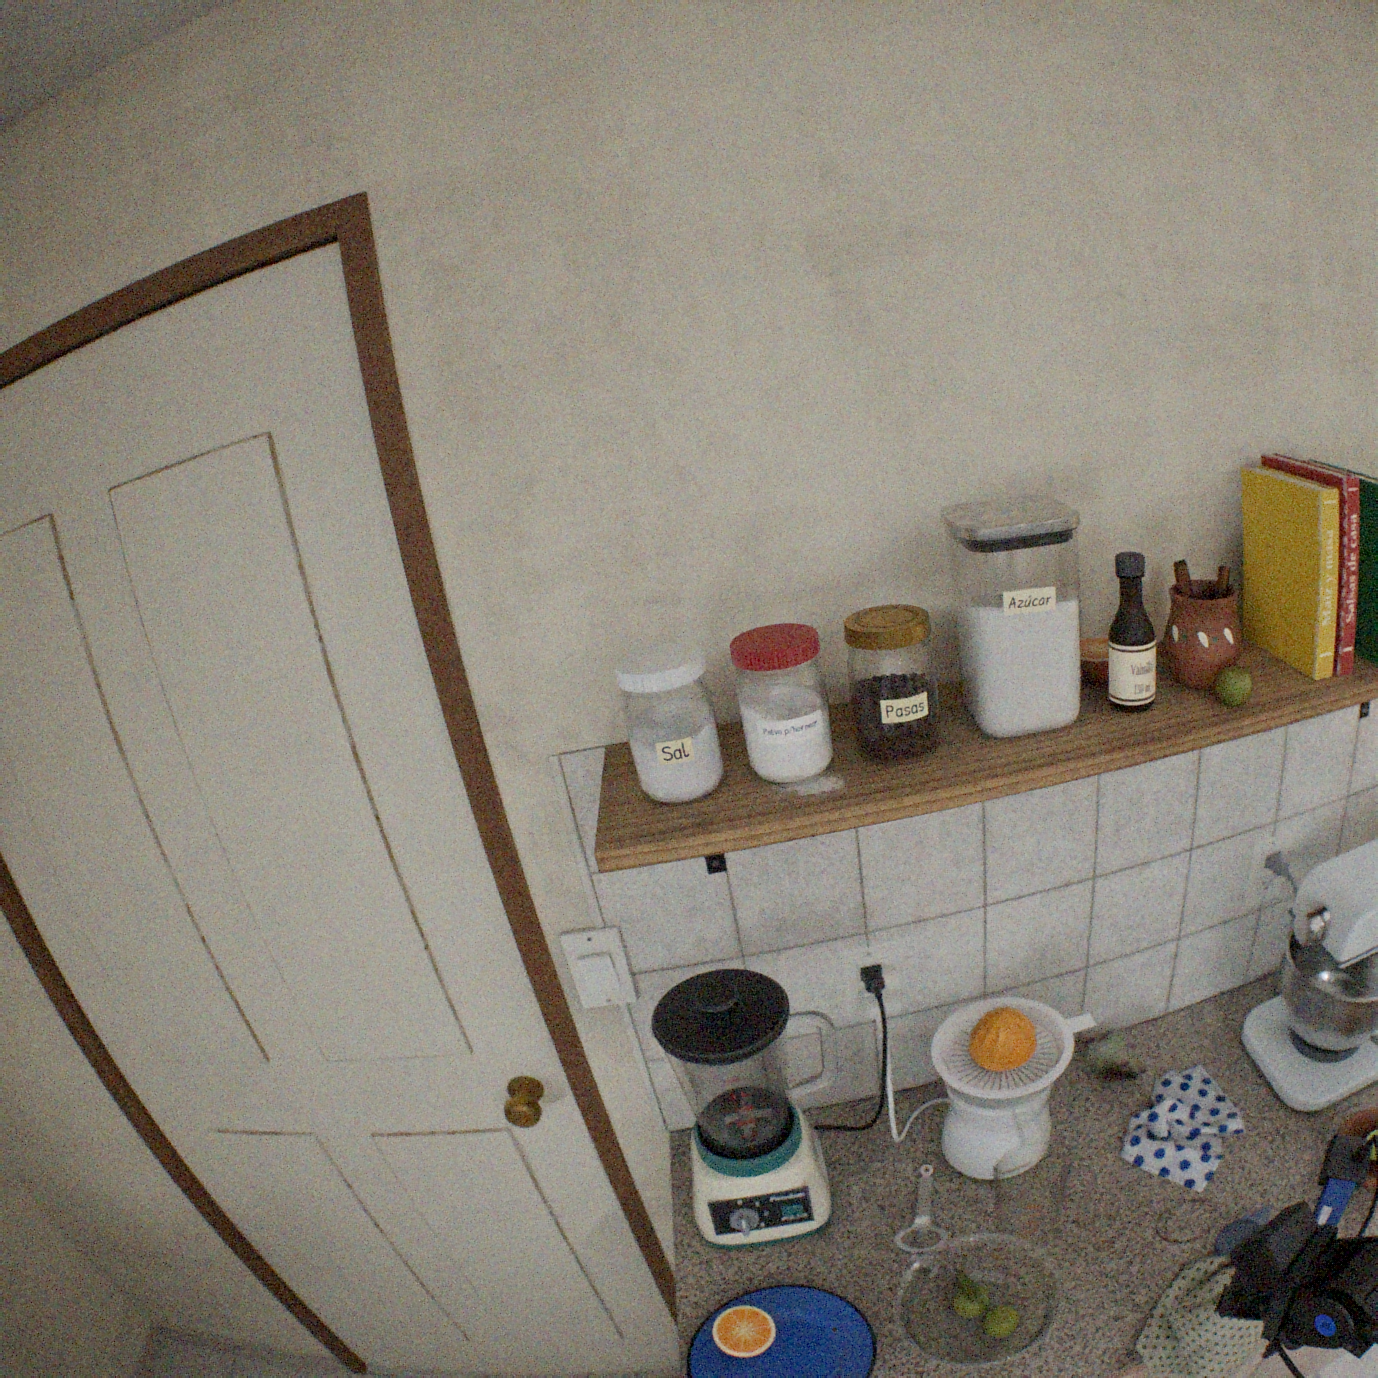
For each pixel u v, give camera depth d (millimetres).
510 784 965
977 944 1074
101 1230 1304
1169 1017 1149
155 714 934
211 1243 1290
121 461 828
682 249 786
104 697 922
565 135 737
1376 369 840
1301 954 1023
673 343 818
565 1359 1470
